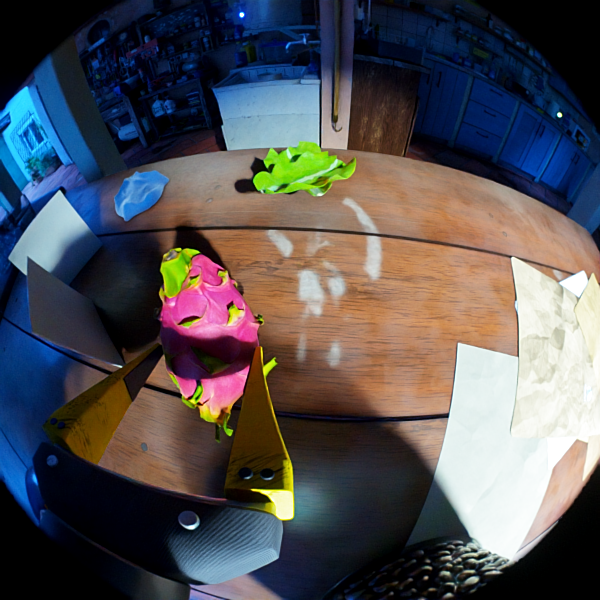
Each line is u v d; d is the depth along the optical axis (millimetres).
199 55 1488
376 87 867
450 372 188
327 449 168
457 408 171
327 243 259
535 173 1517
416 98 878
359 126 1104
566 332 181
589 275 219
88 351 157
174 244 273
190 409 186
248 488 55
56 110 462
